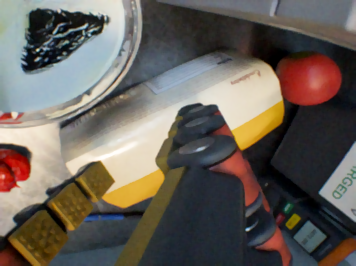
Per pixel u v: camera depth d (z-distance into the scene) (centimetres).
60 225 10.5
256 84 20.9
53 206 10.3
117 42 8.4
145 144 19.8
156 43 22.6
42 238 8.8
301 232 38.7
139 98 21.5
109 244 37.8
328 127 31.4
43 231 8.9
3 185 19.8
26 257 8.0
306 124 34.3
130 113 20.2
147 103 20.7
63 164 26.1
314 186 33.4
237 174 5.2
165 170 6.4
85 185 12.8
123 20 8.0
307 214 38.3
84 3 7.3
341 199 29.8
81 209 11.6
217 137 5.7
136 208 34.9
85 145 19.1
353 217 28.2
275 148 39.7
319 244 35.7
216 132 7.6
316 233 36.3
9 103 8.1
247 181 5.4
